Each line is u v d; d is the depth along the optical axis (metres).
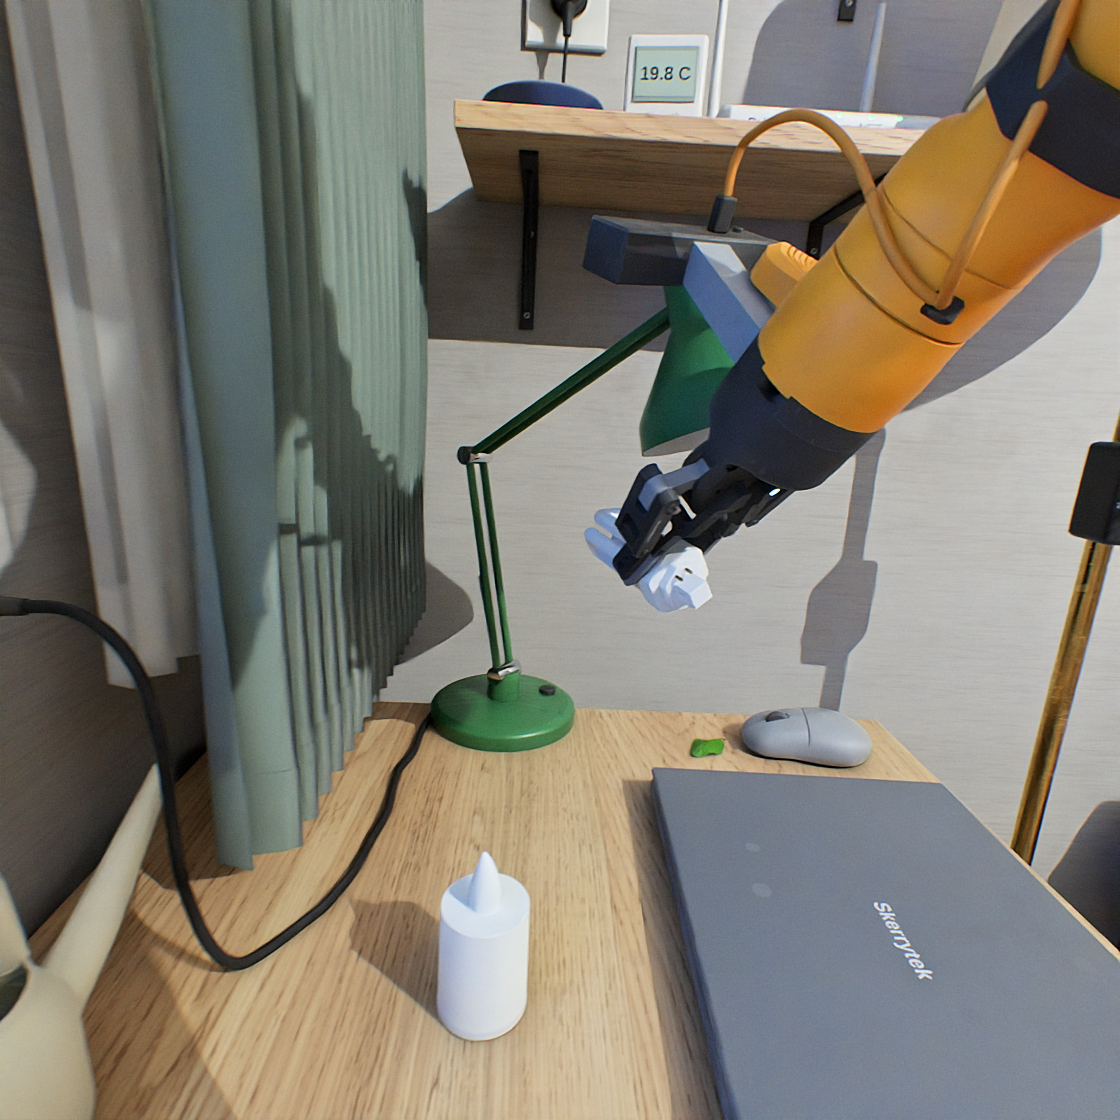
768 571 0.856
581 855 0.465
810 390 0.298
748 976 0.345
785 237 0.764
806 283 0.296
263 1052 0.320
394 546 0.614
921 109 0.738
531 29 0.701
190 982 0.354
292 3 0.344
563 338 0.782
